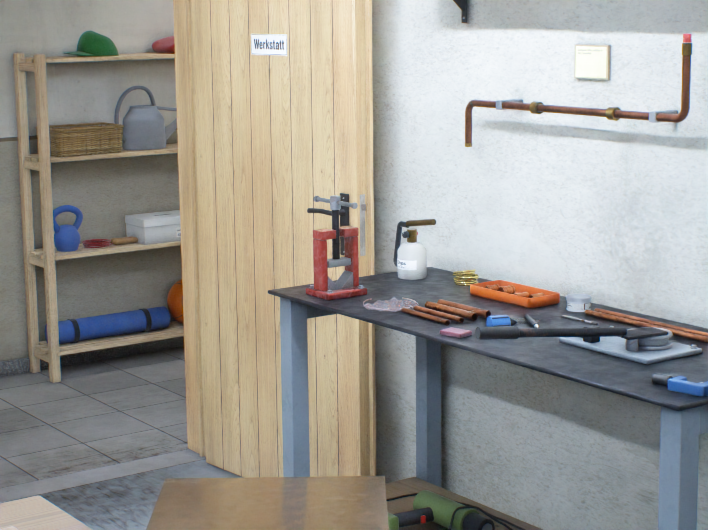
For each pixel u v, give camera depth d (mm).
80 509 5135
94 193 7127
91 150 6814
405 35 4755
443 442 4832
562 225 4257
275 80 4999
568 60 4162
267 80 5032
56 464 5637
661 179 3926
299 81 4901
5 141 6831
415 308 4082
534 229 4356
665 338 3552
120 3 7070
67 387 6758
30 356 7026
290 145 4980
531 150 4329
